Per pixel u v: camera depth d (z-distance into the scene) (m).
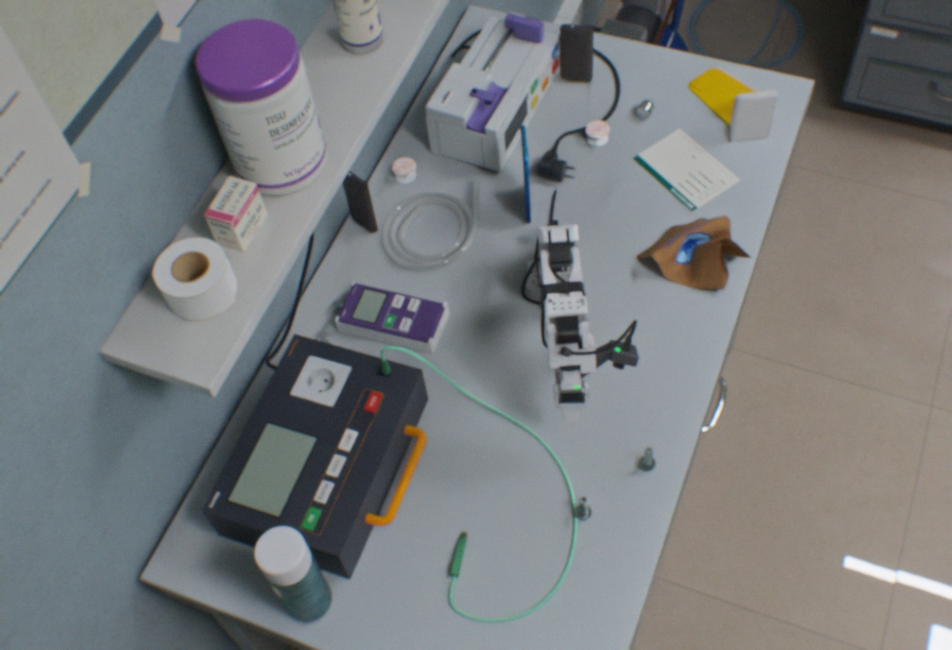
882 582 2.291
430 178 1.866
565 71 1.947
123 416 1.376
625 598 1.447
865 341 2.609
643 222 1.784
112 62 1.163
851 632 2.240
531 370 1.647
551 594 1.453
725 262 1.730
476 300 1.723
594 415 1.598
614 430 1.583
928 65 2.697
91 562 1.401
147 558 1.536
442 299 1.728
